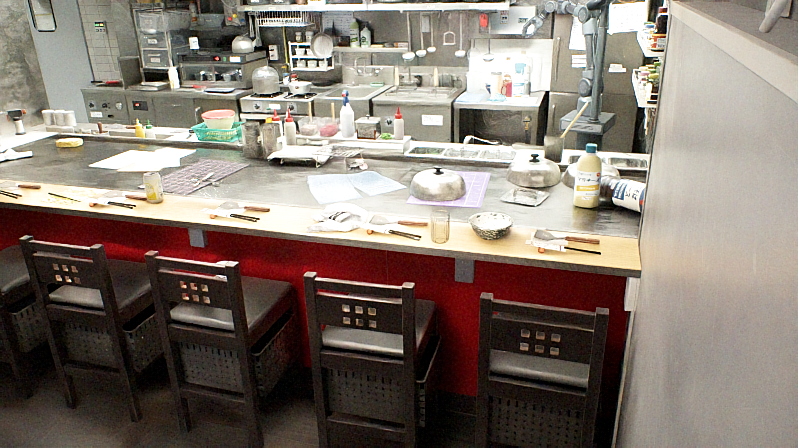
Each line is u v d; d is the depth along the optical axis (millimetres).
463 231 2167
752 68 782
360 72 5079
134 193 2643
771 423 603
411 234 2127
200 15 5068
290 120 3243
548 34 4564
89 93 5299
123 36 5685
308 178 2692
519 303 1815
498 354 2007
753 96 787
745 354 712
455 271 2270
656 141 1820
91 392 2749
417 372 2334
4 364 2968
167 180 2800
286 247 2504
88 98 5323
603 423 2372
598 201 2356
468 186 2620
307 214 2359
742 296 748
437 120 4444
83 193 2658
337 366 2101
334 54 5128
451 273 2317
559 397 1881
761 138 733
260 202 2492
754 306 695
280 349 2419
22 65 3803
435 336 2345
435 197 2456
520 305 1807
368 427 2173
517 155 3028
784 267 609
